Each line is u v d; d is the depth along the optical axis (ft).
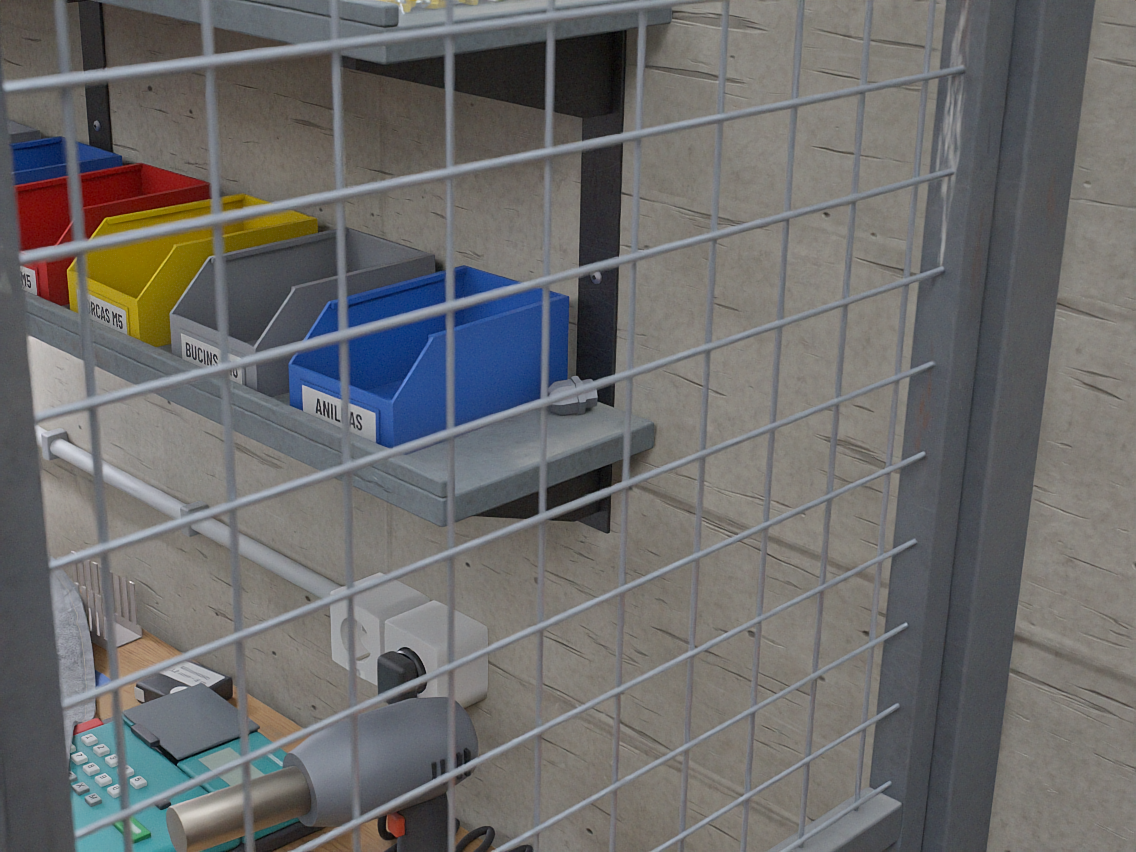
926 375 2.998
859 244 3.513
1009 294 2.958
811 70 3.490
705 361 2.551
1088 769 3.438
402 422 3.768
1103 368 3.199
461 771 2.389
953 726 3.267
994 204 2.933
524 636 2.405
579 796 4.573
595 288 4.050
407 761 4.006
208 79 1.820
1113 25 3.023
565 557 4.378
